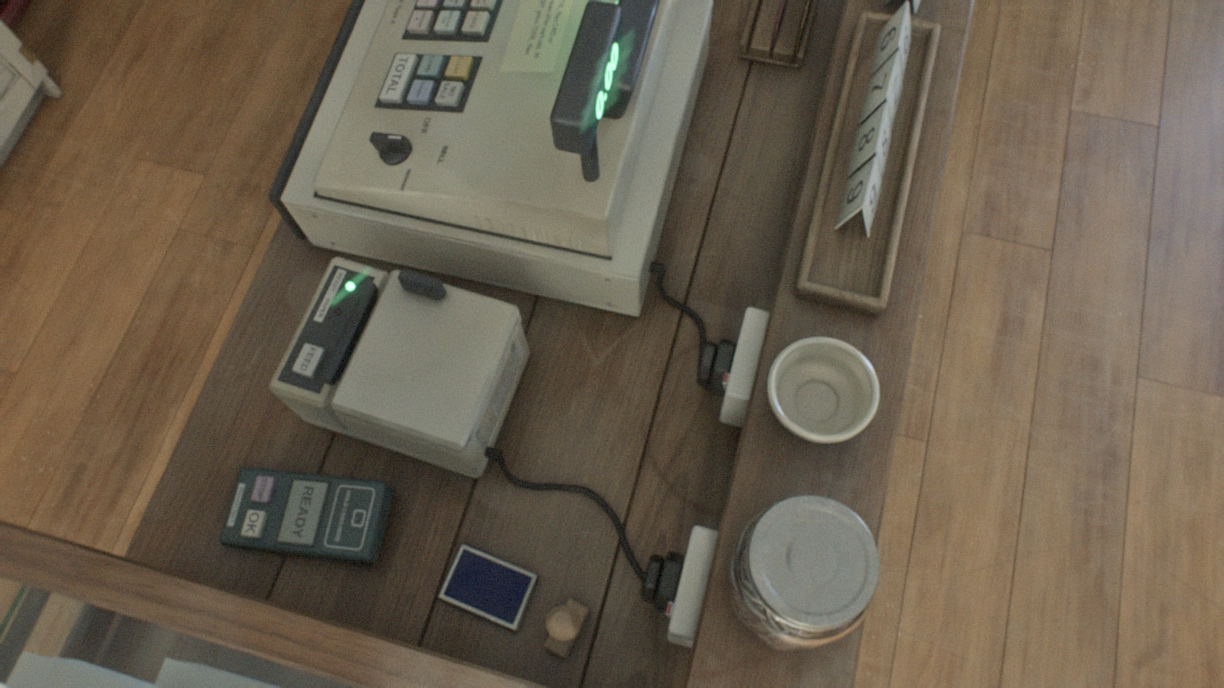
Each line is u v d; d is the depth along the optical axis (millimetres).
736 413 871
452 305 877
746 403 839
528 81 911
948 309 1961
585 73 725
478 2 960
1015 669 1697
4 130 2127
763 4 1111
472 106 916
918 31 924
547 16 939
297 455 958
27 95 2166
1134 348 1908
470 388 845
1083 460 1829
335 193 933
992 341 1930
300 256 1044
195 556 925
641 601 886
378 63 975
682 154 1068
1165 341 1911
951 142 2110
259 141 2210
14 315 2071
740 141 1070
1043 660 1700
